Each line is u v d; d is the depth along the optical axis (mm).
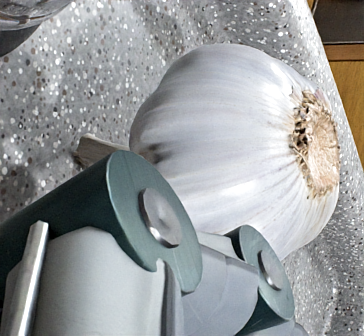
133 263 60
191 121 138
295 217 139
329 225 362
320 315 394
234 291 78
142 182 68
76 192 64
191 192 134
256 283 84
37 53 176
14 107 169
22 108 172
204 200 134
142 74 220
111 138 207
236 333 87
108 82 204
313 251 376
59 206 64
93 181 63
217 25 261
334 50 1800
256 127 138
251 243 90
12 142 169
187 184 134
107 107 204
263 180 135
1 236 68
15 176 171
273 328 88
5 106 167
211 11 256
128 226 61
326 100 162
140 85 219
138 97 218
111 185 62
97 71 199
